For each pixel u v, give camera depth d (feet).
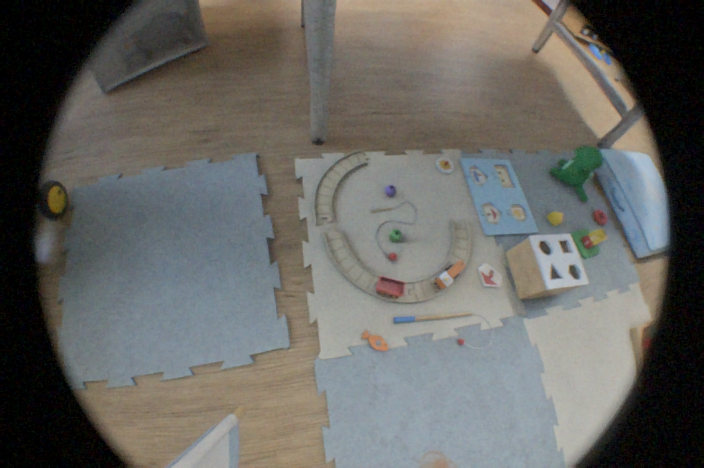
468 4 5.317
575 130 3.920
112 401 1.810
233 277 2.322
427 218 2.818
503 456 1.977
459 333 2.367
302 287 2.396
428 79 3.861
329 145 3.097
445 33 4.548
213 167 2.749
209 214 2.532
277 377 2.080
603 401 2.228
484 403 2.144
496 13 5.358
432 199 2.926
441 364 2.240
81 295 2.062
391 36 4.246
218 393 1.973
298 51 3.771
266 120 3.139
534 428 2.090
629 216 3.075
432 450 1.958
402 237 2.689
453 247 2.666
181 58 3.463
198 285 2.255
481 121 3.626
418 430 2.010
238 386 2.014
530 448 2.016
